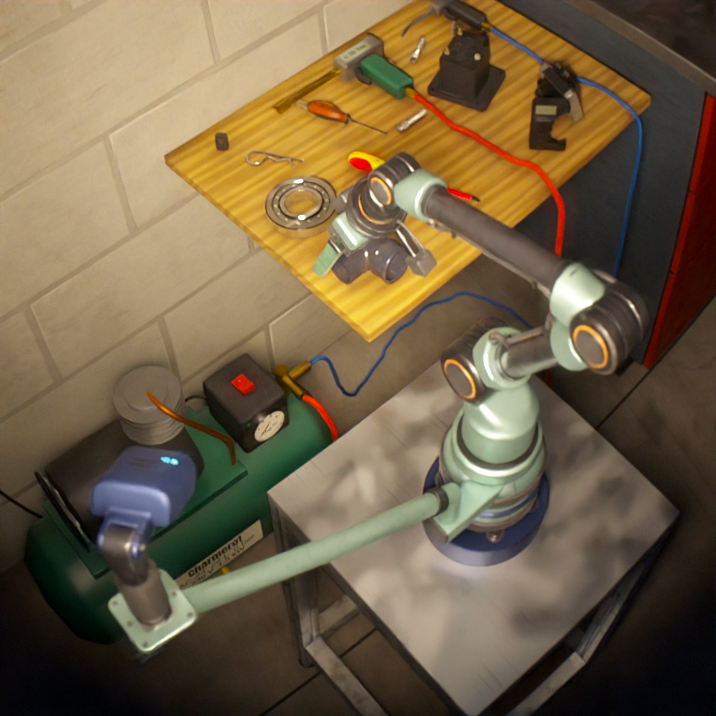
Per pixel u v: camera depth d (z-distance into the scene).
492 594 1.155
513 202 1.429
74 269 1.739
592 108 1.509
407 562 1.225
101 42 1.506
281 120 1.679
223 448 1.771
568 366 0.860
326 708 1.746
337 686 1.644
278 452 1.780
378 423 1.379
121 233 1.750
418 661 1.129
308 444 1.790
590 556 1.139
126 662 1.928
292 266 1.467
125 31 1.517
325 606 1.895
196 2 1.556
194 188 1.649
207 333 2.033
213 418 1.848
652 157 1.600
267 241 1.510
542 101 1.417
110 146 1.630
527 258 0.869
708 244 1.739
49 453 1.983
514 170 1.470
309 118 1.665
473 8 1.753
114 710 1.862
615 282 0.811
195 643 1.918
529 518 1.164
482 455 1.078
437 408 1.366
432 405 1.372
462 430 1.109
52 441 1.967
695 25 1.432
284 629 1.886
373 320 1.363
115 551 0.743
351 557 1.255
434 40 1.719
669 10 1.473
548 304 2.210
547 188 1.428
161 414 1.578
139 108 1.615
